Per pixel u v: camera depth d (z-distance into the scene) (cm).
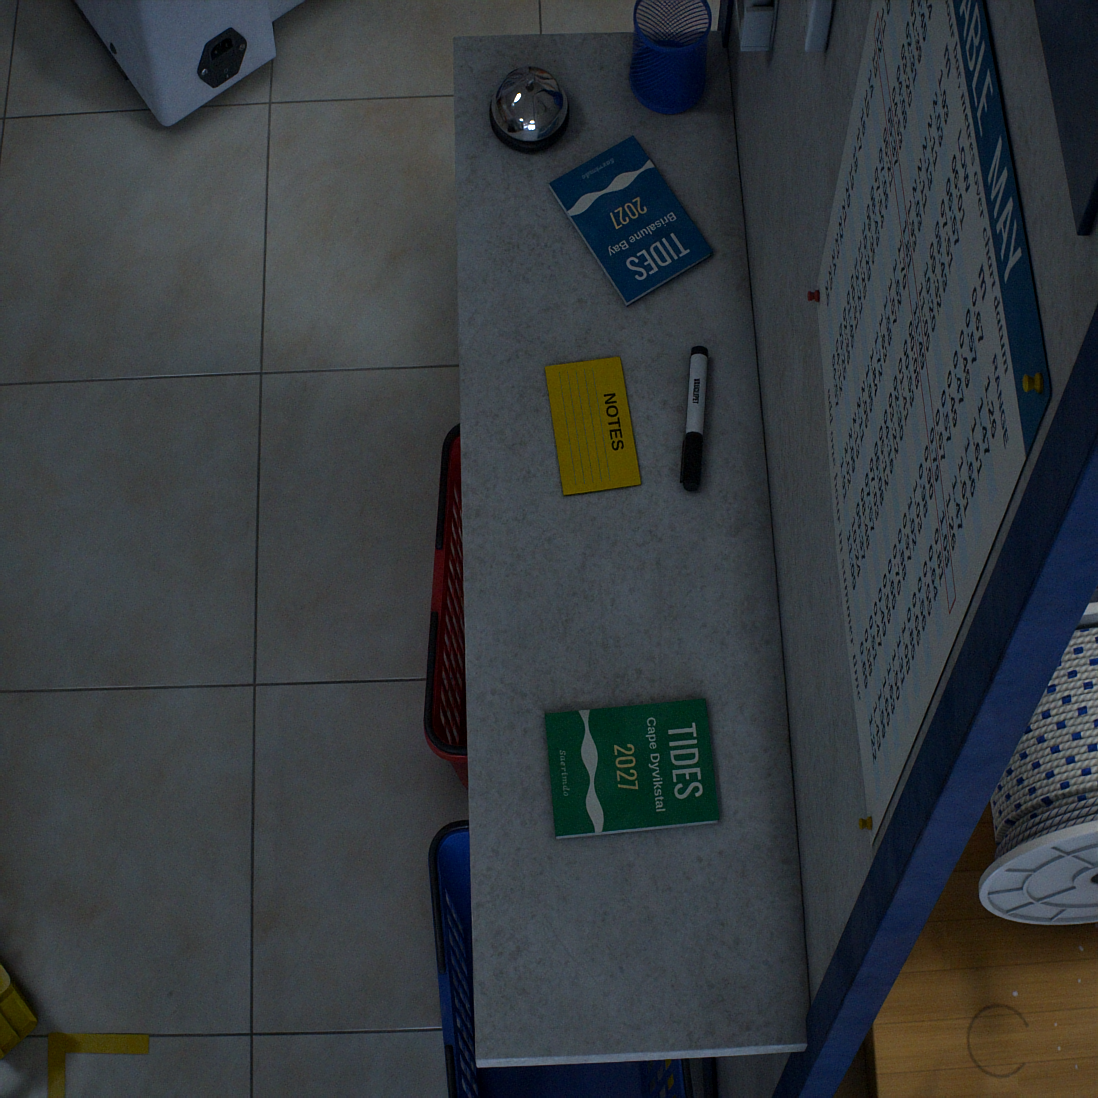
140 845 286.8
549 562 199.4
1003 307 108.6
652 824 188.5
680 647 196.2
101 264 324.4
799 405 182.2
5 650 298.0
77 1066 274.0
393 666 298.2
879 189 141.7
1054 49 94.9
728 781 191.0
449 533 283.4
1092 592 103.1
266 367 317.3
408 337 319.8
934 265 125.2
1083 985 190.7
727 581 199.0
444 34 343.2
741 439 205.1
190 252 325.4
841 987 162.7
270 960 280.7
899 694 139.8
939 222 123.3
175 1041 275.8
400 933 282.6
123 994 278.2
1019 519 105.0
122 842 286.9
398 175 331.7
